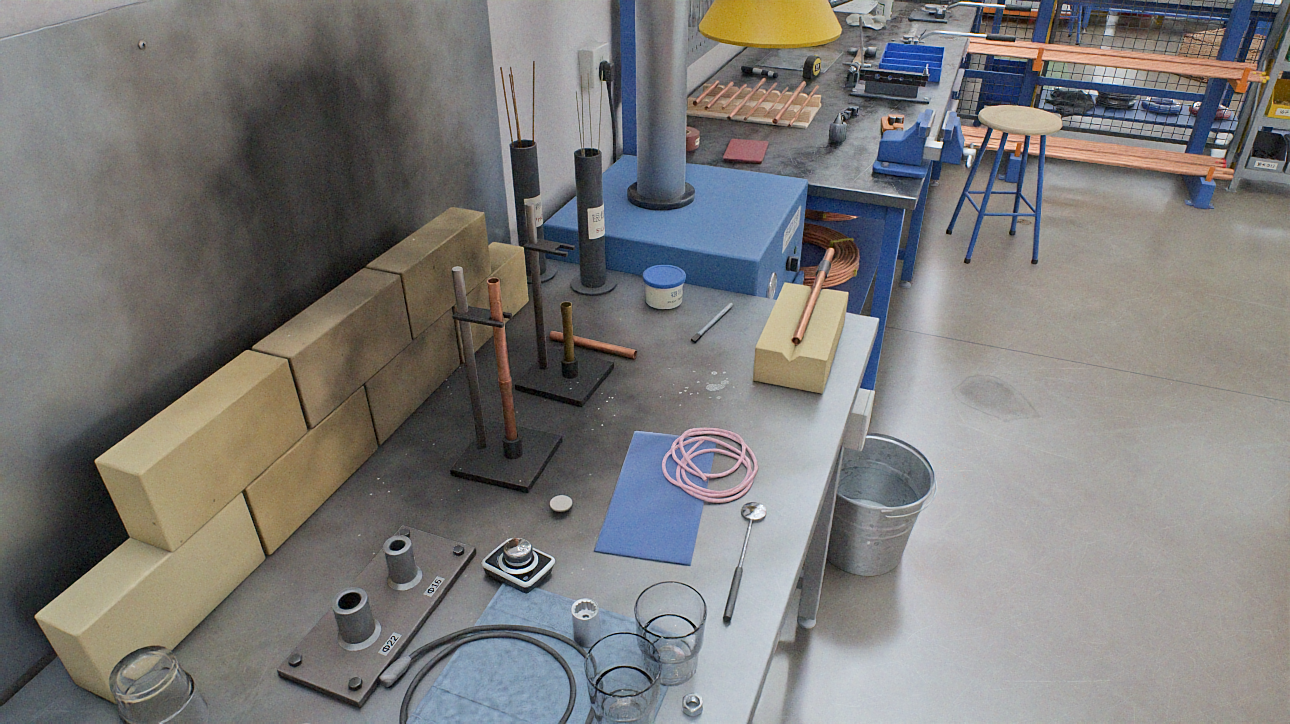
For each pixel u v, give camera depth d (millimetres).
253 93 1070
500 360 1132
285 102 1123
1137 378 2793
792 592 1042
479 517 1137
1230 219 3843
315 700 906
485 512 1145
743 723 883
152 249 978
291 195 1168
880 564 2069
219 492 977
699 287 1661
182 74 968
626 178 1971
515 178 1582
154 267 985
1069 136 4775
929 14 3575
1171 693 1808
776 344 1368
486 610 1002
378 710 896
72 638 843
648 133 1758
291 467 1084
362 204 1313
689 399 1356
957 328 3060
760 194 1889
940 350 2940
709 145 2268
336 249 1278
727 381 1397
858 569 2084
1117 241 3651
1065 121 4995
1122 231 3734
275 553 1083
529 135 1787
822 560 1838
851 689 1829
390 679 914
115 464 879
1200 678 1838
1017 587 2061
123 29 888
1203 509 2278
